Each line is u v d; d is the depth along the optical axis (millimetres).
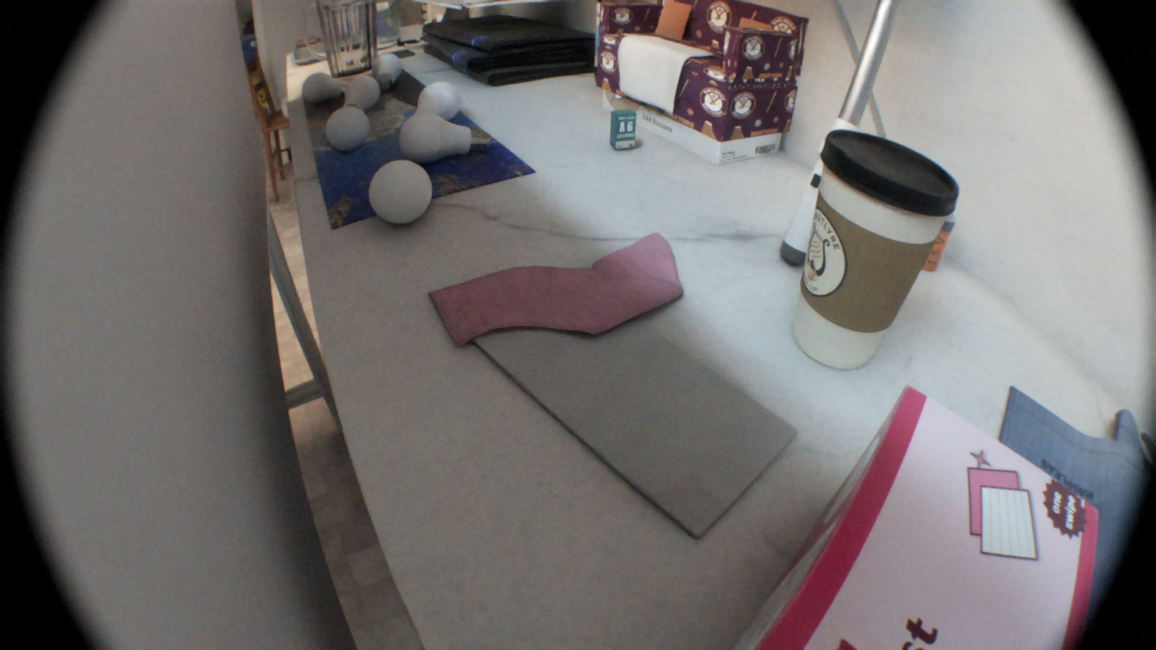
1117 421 263
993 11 304
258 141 834
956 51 365
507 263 421
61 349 91
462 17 1129
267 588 195
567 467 279
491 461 280
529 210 487
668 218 482
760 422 297
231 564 167
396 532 243
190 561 132
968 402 311
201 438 194
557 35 850
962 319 384
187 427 181
